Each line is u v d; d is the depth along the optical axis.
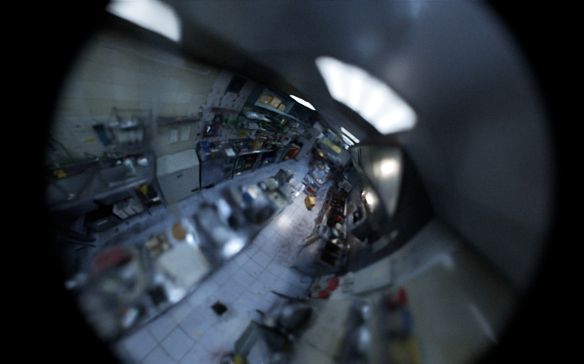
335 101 0.941
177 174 0.858
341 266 1.296
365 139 1.636
